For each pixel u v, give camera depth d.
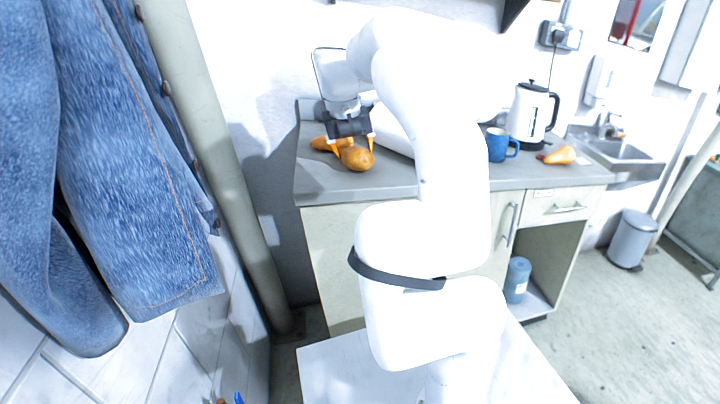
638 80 1.645
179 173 0.316
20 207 0.223
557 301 1.583
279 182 1.081
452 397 0.457
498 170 0.985
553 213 1.158
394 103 0.325
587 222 1.326
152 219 0.306
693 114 2.047
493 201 0.988
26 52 0.194
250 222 0.941
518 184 0.972
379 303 0.314
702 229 2.292
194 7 0.730
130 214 0.291
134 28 0.291
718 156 2.196
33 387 0.289
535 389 0.630
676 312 1.981
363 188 0.741
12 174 0.212
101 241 0.282
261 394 1.005
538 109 1.122
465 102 0.392
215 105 0.708
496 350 0.687
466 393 0.461
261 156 1.006
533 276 1.747
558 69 1.383
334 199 0.716
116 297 0.310
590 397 1.382
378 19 0.384
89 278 0.311
